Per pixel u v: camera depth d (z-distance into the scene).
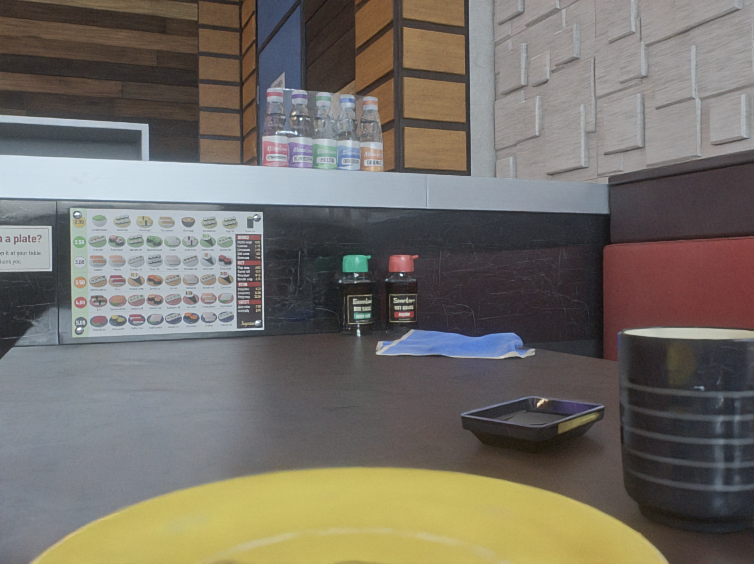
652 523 0.322
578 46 1.935
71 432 0.522
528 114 2.136
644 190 1.509
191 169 1.253
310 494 0.228
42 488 0.384
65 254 1.191
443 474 0.234
